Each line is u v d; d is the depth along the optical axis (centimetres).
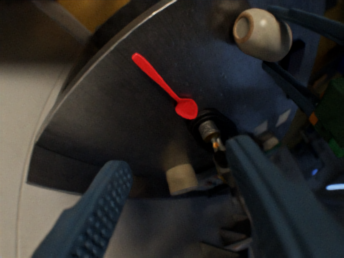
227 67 19.6
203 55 17.2
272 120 41.0
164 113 24.1
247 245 149.6
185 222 63.1
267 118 38.3
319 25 5.7
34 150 19.6
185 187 41.3
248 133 42.5
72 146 24.1
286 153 596.1
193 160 46.2
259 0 11.8
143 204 47.6
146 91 19.5
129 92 18.8
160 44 14.7
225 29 14.7
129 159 33.8
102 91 17.3
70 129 20.6
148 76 17.7
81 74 15.4
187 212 70.8
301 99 10.6
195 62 17.8
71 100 16.7
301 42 17.2
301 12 6.7
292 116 45.7
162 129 27.5
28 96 27.5
